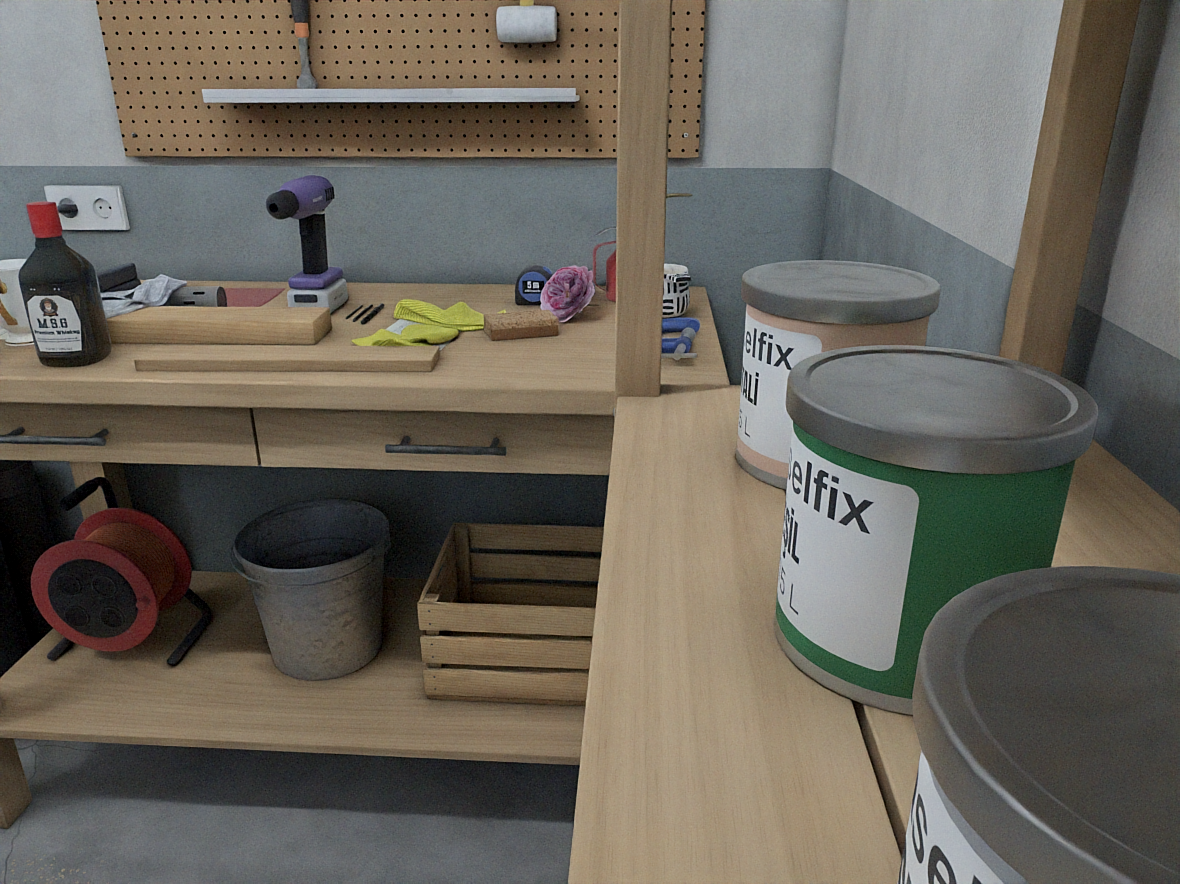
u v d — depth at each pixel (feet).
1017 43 2.707
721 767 1.089
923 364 1.280
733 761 1.099
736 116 5.382
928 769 0.635
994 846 0.529
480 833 5.286
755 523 1.674
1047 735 0.567
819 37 5.186
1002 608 0.701
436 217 5.742
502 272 5.849
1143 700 0.598
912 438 1.029
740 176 5.513
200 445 4.268
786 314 1.673
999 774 0.530
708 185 5.547
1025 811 0.505
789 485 1.250
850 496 1.114
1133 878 0.462
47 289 4.026
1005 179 2.773
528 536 5.887
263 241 5.882
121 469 6.399
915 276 1.812
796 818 1.015
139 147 5.625
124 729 5.072
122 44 5.396
